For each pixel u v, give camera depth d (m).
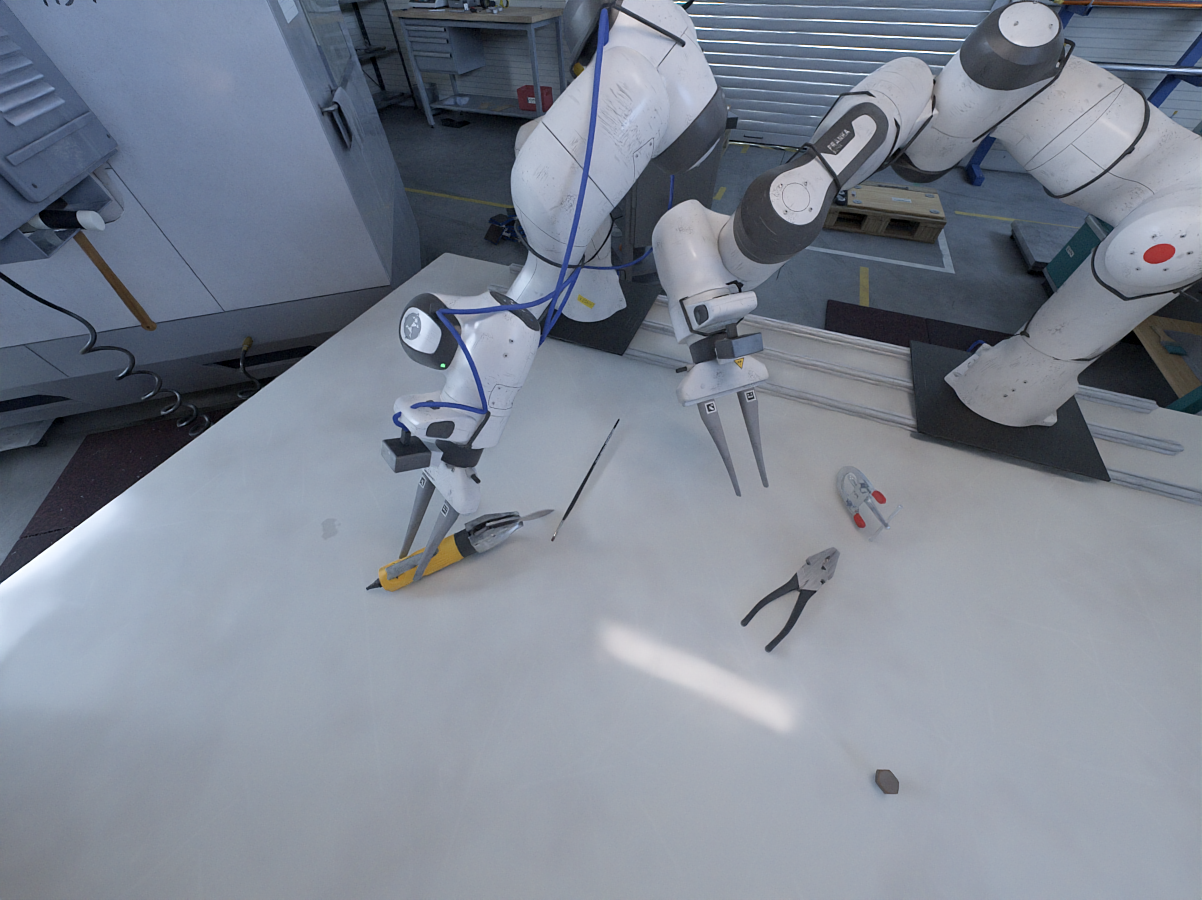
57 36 0.946
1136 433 0.749
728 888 0.409
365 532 0.657
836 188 0.475
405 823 0.440
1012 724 0.492
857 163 0.485
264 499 0.697
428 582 0.605
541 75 4.344
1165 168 0.530
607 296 0.947
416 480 0.719
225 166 1.177
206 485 0.716
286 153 1.197
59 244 0.863
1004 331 2.134
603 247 0.858
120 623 0.572
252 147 1.167
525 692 0.516
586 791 0.456
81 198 0.994
